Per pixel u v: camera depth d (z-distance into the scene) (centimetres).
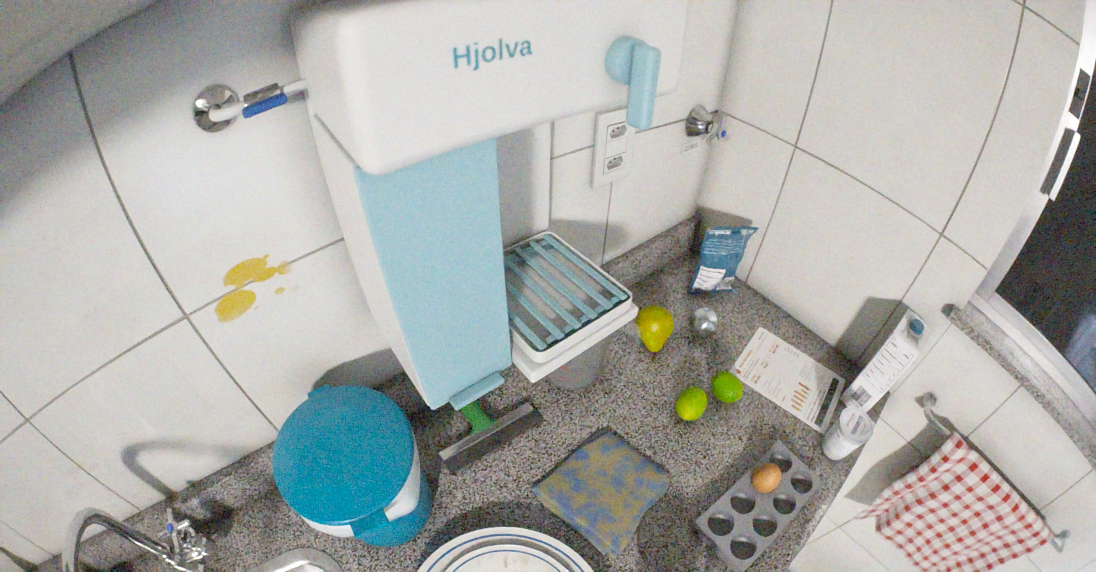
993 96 31.9
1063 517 27.6
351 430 40.6
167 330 31.6
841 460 55.9
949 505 50.3
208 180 28.5
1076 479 26.3
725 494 51.8
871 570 78.9
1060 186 27.7
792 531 48.4
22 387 17.7
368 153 19.4
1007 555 36.8
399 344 37.1
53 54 9.3
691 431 61.8
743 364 71.2
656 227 83.5
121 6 10.7
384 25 15.8
